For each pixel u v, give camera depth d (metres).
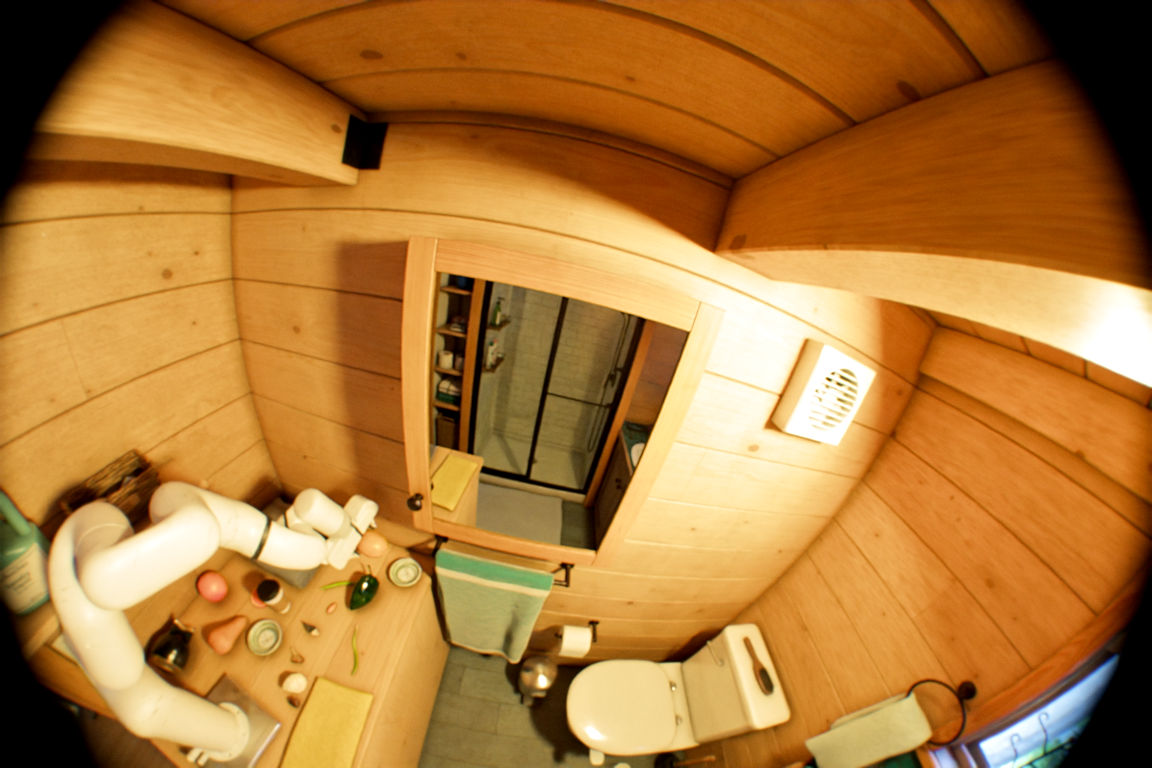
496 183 0.399
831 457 0.621
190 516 0.184
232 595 0.422
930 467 0.444
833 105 0.138
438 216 0.420
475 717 0.902
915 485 0.477
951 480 0.379
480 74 0.236
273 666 0.351
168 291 0.279
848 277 0.232
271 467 0.686
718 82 0.177
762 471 0.637
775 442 0.600
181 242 0.274
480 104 0.313
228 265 0.414
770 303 0.468
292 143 0.223
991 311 0.093
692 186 0.391
